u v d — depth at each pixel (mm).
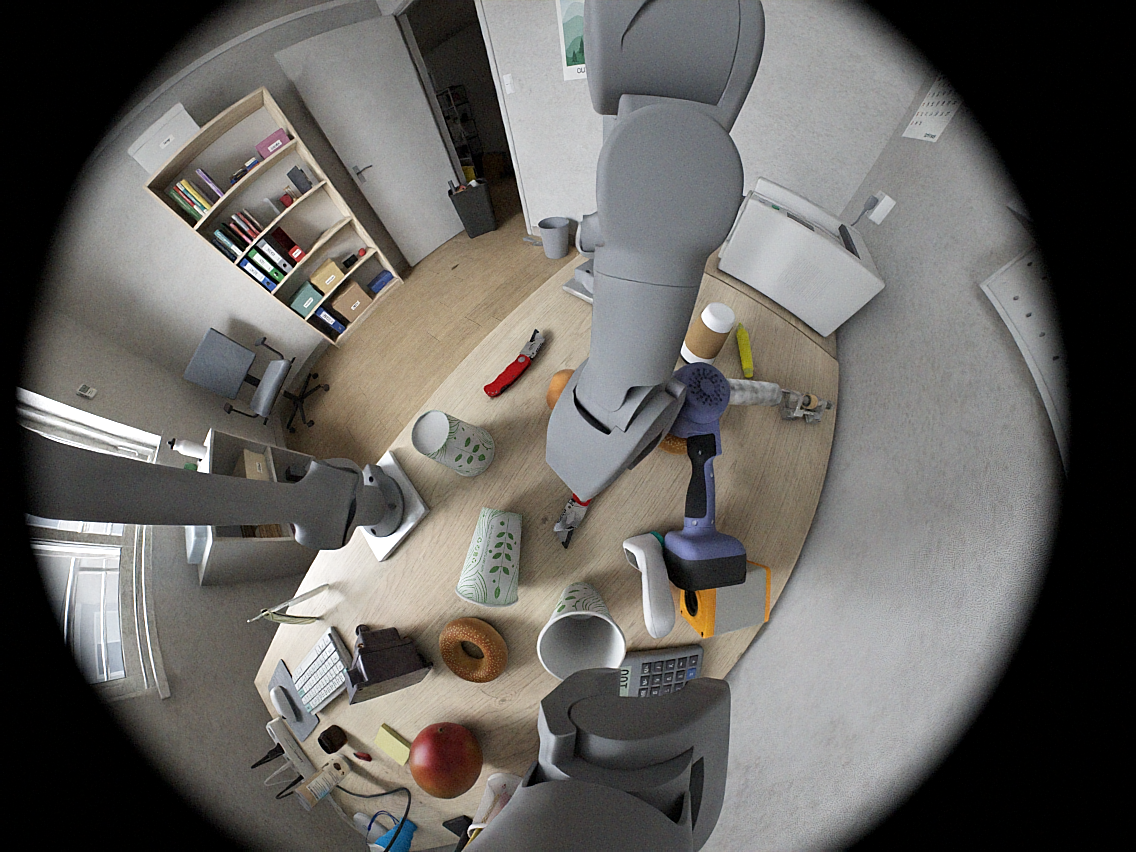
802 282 297
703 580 160
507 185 2461
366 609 264
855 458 198
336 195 887
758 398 233
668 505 271
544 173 1145
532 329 400
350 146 758
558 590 254
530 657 223
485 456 309
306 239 1033
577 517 277
